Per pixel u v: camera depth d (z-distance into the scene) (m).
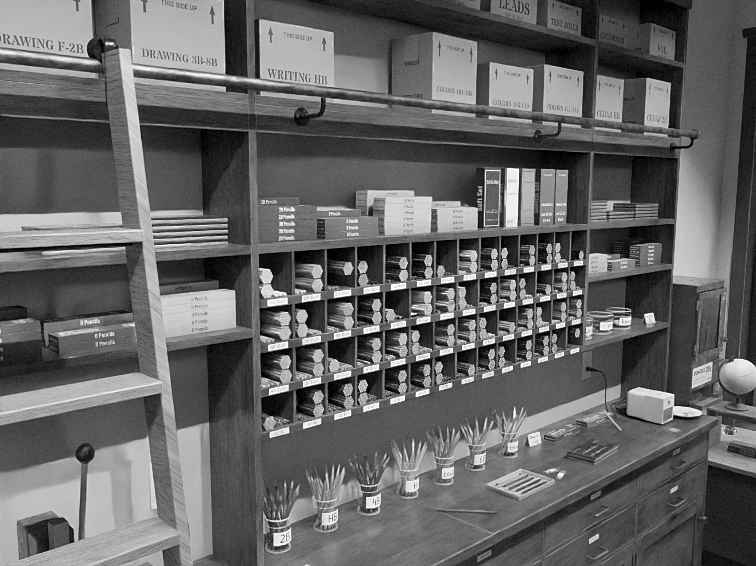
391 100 1.785
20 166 1.499
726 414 3.664
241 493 1.787
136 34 1.456
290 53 1.715
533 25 2.292
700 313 3.138
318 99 1.784
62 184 1.560
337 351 1.970
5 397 1.139
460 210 2.207
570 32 2.486
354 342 1.917
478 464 2.475
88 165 1.593
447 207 2.271
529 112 2.174
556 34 2.381
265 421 1.743
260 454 1.737
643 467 2.699
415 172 2.290
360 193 2.057
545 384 2.920
